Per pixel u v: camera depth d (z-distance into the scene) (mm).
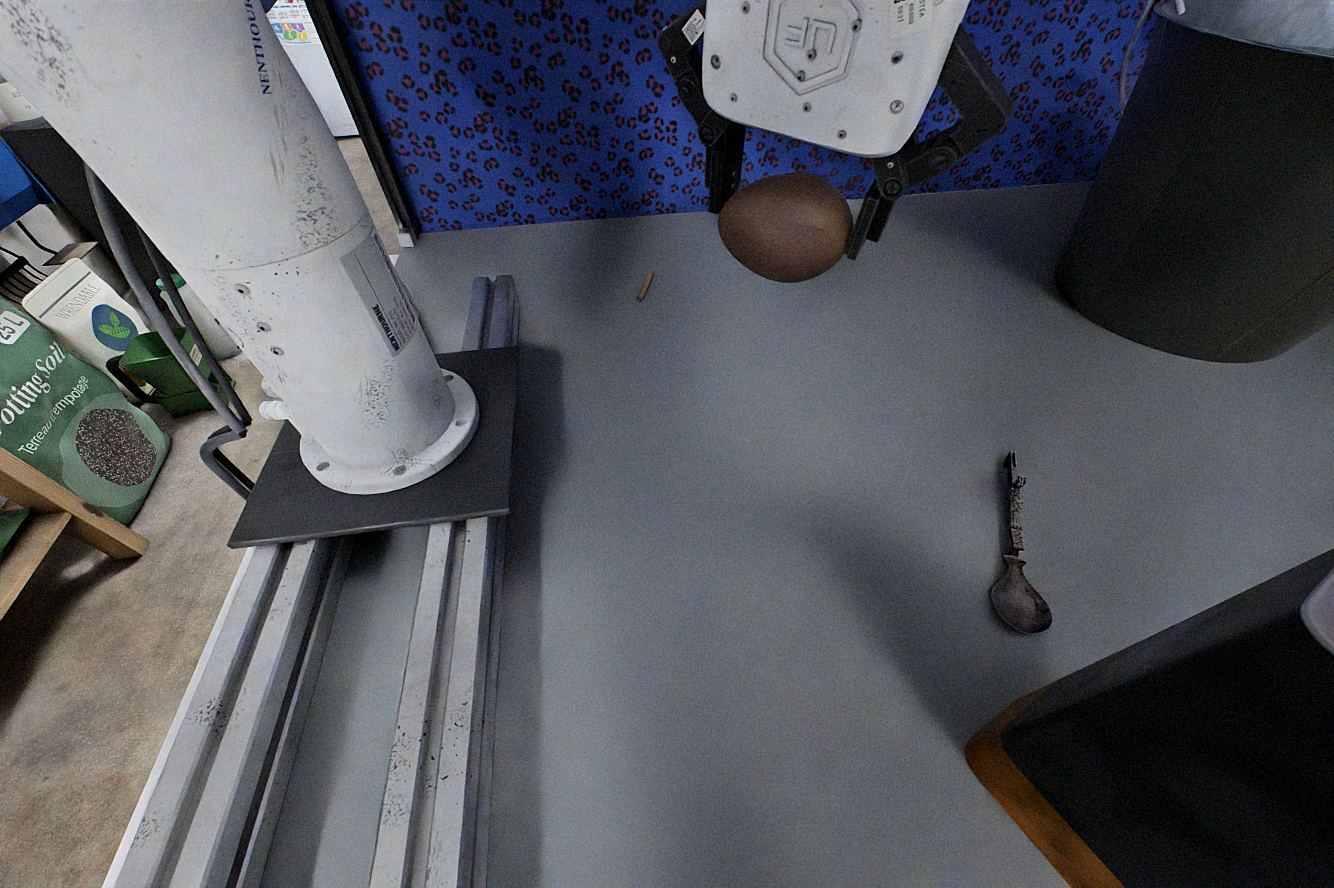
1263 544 355
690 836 250
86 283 1570
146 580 1273
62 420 1248
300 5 2876
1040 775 224
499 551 340
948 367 484
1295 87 338
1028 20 595
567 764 271
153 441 1493
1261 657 136
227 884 226
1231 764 152
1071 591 333
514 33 533
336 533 316
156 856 214
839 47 192
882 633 316
